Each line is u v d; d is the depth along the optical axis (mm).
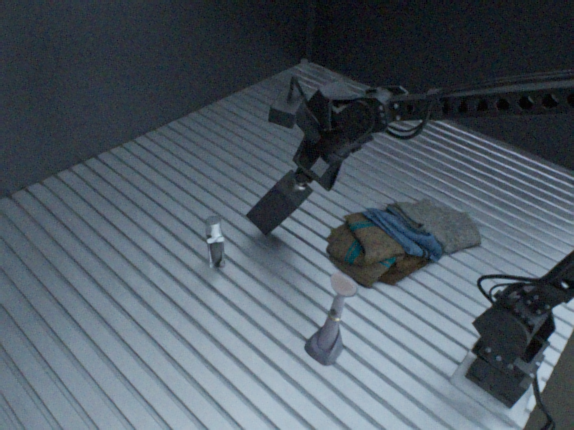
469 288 962
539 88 525
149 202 1121
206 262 1001
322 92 770
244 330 865
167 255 996
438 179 1239
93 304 894
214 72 1429
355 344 852
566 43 1152
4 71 975
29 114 1060
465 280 987
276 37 1564
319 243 1041
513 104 554
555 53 1179
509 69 1274
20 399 751
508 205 1168
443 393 788
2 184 1093
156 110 1331
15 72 992
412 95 683
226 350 839
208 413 747
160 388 775
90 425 737
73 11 1021
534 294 650
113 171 1224
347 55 1619
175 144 1329
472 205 1162
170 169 1221
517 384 719
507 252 1044
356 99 718
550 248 1059
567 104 510
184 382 784
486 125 1397
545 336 729
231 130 1376
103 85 1165
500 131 1377
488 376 754
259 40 1509
